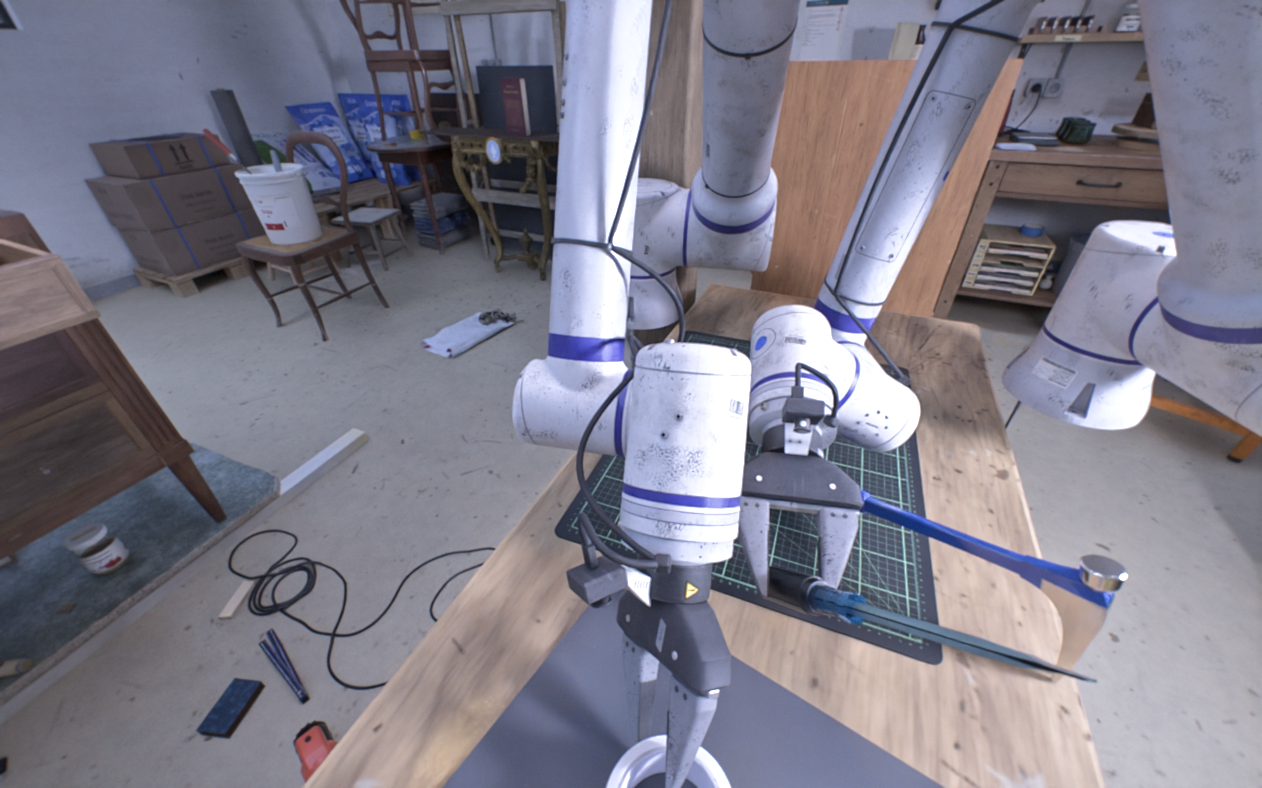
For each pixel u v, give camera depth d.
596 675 0.482
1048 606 0.539
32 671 1.107
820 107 1.156
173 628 1.255
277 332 2.603
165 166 2.810
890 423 0.612
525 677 0.484
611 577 0.361
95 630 1.197
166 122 3.108
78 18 2.682
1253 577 1.338
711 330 1.083
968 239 2.272
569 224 0.495
